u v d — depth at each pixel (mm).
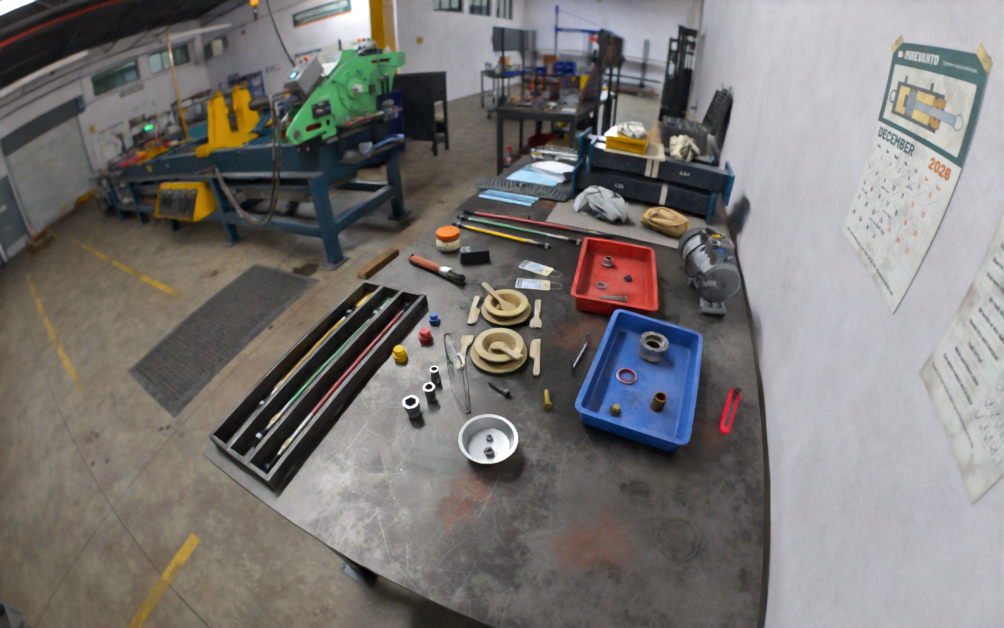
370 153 2625
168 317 2467
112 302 2655
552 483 684
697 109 4241
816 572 428
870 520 354
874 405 432
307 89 2084
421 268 1230
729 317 1061
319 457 705
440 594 524
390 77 2800
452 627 1148
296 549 1318
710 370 899
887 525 315
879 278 471
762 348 1022
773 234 1087
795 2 815
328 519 608
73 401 1704
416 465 707
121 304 2624
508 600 521
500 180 1798
